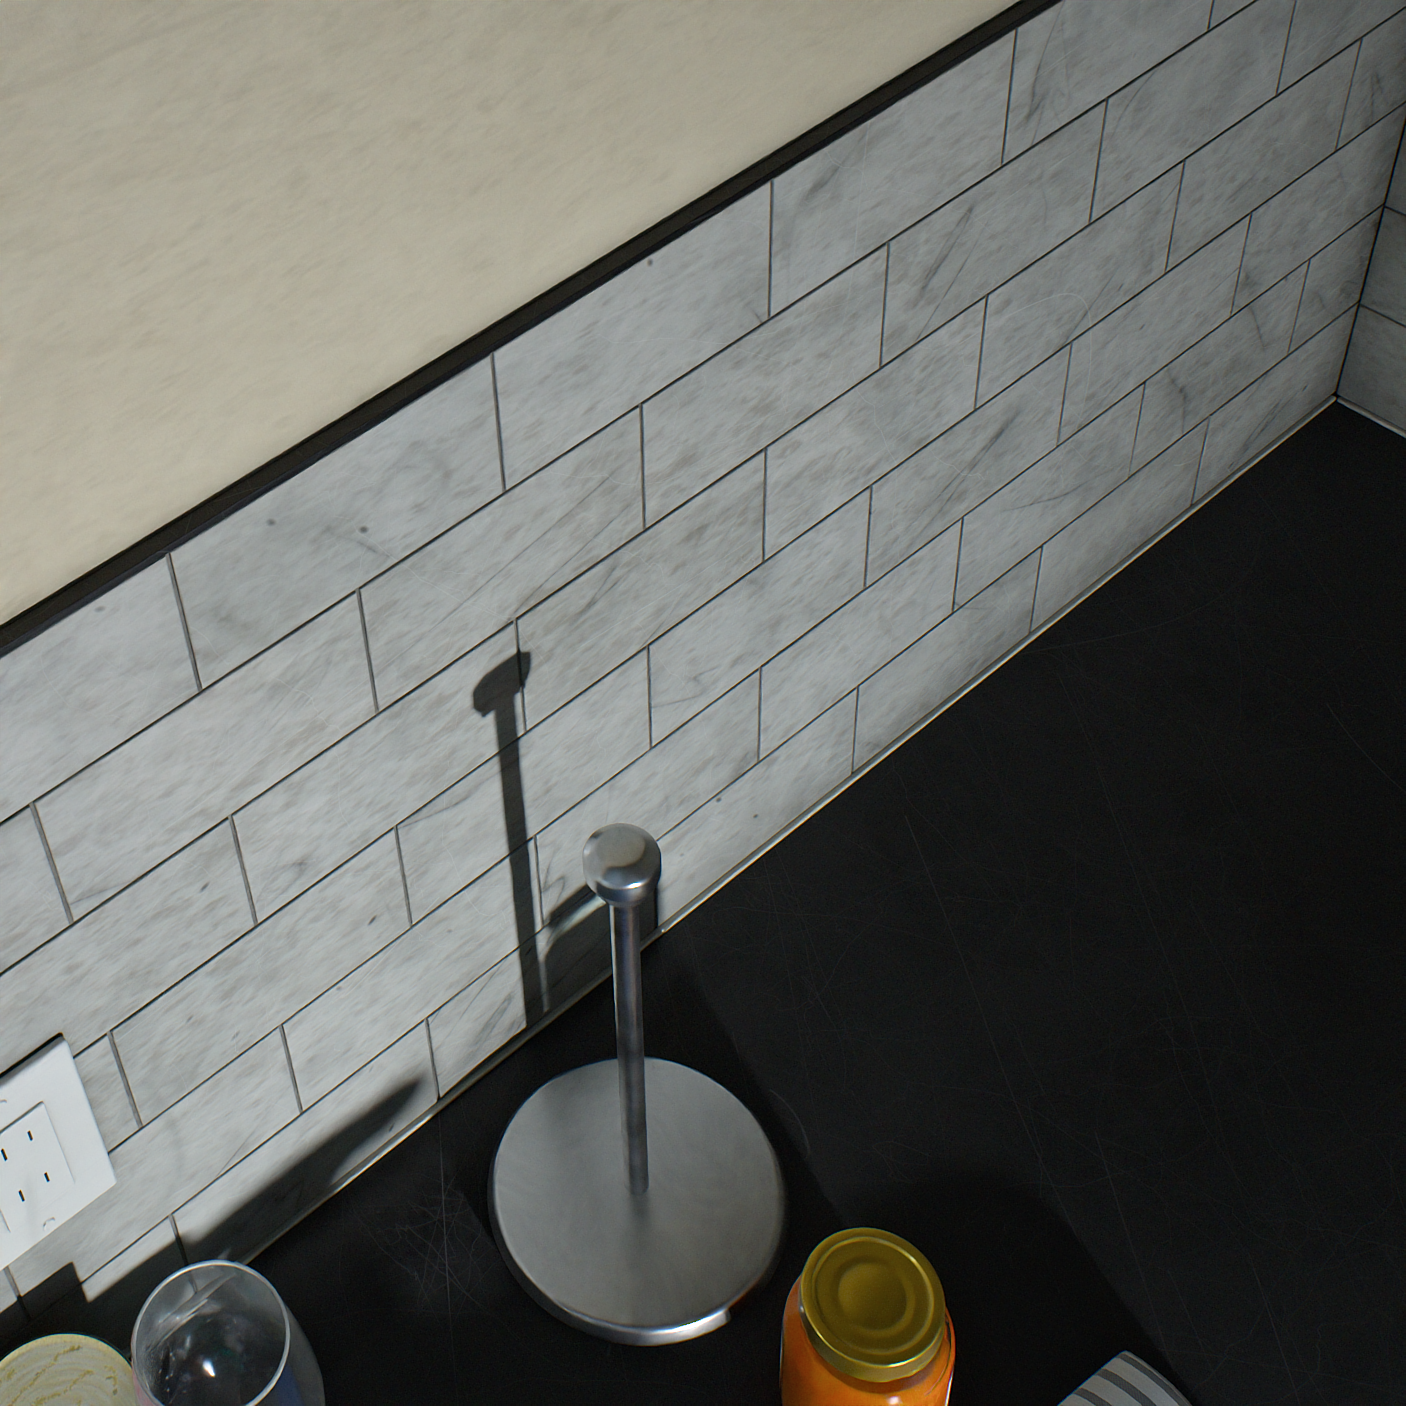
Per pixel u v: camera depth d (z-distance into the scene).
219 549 0.782
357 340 0.786
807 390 0.984
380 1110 1.063
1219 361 1.258
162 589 0.773
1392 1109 1.035
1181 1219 1.007
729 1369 0.982
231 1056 0.953
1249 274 1.225
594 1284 1.006
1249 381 1.300
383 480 0.822
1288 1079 1.052
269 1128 1.005
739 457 0.976
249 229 0.724
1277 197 1.198
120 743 0.803
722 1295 0.995
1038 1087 1.065
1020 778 1.204
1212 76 1.081
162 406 0.739
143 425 0.738
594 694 0.998
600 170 0.826
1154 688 1.239
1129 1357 0.956
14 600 0.740
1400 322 1.326
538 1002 1.113
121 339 0.712
